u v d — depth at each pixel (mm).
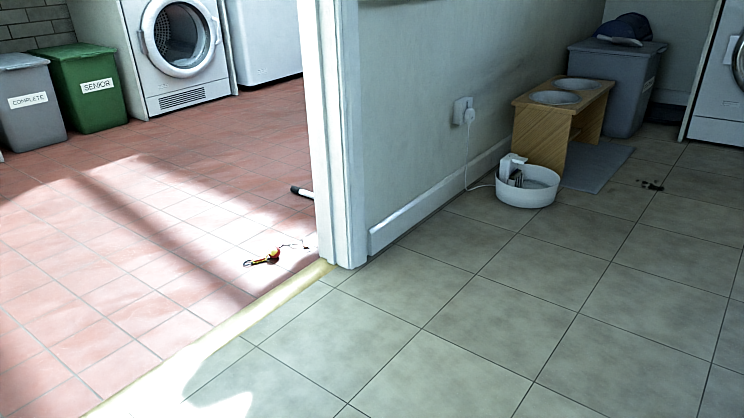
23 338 1372
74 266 1668
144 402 1167
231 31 3391
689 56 2813
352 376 1215
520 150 2193
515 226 1814
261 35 3450
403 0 1457
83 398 1184
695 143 2454
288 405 1146
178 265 1655
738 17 2188
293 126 2855
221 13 3224
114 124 2912
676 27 2798
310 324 1383
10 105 2490
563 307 1417
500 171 1995
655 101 2982
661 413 1104
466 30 1786
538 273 1561
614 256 1631
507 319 1379
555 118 2047
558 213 1889
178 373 1236
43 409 1161
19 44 2921
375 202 1627
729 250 1645
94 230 1874
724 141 2389
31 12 2925
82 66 2690
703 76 2428
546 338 1312
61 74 2672
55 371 1262
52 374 1254
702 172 2166
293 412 1129
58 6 3020
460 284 1522
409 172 1743
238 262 1660
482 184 2125
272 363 1260
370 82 1439
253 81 3500
